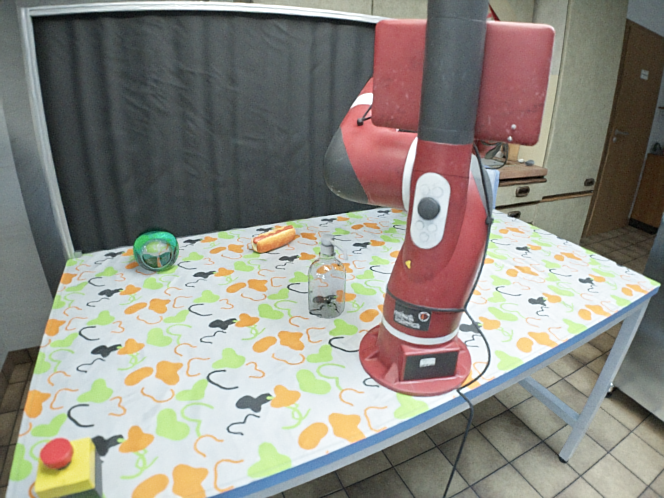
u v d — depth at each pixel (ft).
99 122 3.052
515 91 1.553
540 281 3.190
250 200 4.004
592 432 4.707
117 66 2.941
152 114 3.221
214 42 3.211
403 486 4.112
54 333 2.287
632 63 9.274
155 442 1.634
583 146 6.669
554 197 6.854
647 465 4.113
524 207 6.524
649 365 4.548
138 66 3.009
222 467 1.552
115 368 2.055
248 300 2.792
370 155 2.034
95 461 1.401
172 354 2.207
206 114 3.464
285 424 1.793
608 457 4.306
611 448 4.432
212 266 3.255
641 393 4.677
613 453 4.354
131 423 1.717
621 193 11.554
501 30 1.487
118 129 3.141
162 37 3.004
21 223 4.754
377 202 2.168
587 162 6.925
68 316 2.472
